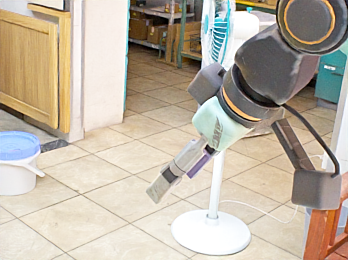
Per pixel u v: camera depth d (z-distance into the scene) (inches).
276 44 13.07
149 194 17.80
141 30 251.80
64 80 136.33
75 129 144.05
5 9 151.72
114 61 151.43
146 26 253.44
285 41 12.98
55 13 132.78
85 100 147.82
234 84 14.30
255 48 13.48
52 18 137.15
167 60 232.59
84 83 145.79
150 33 248.67
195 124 15.45
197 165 18.71
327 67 181.69
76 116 142.97
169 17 236.09
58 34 136.84
